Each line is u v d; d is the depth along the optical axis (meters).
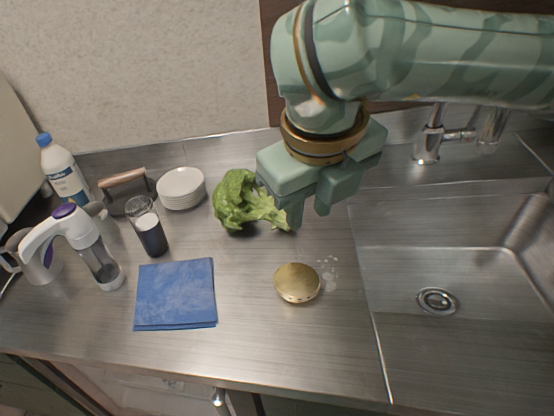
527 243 0.673
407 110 0.726
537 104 0.248
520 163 0.640
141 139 0.989
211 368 0.526
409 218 0.737
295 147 0.280
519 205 0.653
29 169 0.956
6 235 1.000
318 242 0.644
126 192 0.959
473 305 0.661
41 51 0.868
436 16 0.207
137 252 0.775
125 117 0.949
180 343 0.574
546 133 0.676
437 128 0.688
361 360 0.471
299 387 0.469
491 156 0.674
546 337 0.430
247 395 0.659
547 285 0.625
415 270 0.748
